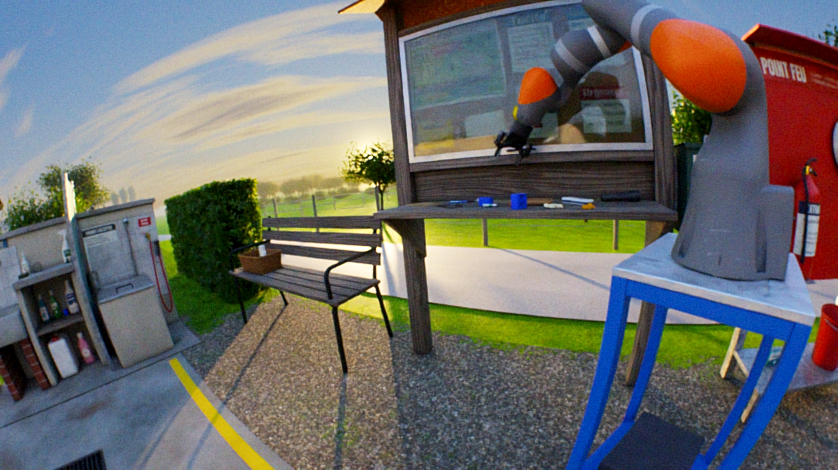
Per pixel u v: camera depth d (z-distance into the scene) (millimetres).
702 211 353
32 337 703
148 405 1017
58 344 922
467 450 952
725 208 306
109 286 1496
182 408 1076
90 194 15370
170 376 1327
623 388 1087
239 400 1237
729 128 310
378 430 1099
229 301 2659
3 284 593
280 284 1740
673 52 310
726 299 260
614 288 446
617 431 685
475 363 1544
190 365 1485
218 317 2270
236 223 2567
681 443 450
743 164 271
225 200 2478
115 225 1627
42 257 987
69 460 388
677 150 851
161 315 1616
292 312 2388
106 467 505
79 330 1245
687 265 374
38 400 562
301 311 2406
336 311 1489
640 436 540
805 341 129
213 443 901
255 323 2173
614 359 456
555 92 862
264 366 1577
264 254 2046
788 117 498
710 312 284
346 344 1854
